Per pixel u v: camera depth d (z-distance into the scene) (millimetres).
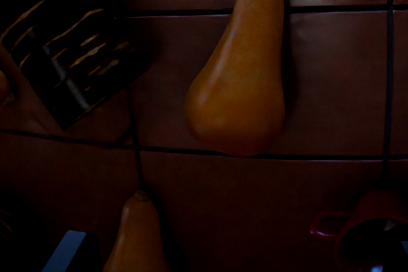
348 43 331
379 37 322
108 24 346
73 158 436
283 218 376
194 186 397
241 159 377
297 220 372
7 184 478
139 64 347
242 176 380
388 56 324
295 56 346
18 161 463
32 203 471
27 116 445
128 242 387
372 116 335
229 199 389
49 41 323
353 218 309
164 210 414
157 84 389
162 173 405
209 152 387
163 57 382
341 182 352
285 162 365
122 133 410
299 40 343
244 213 387
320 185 359
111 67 329
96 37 333
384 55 323
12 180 473
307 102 350
